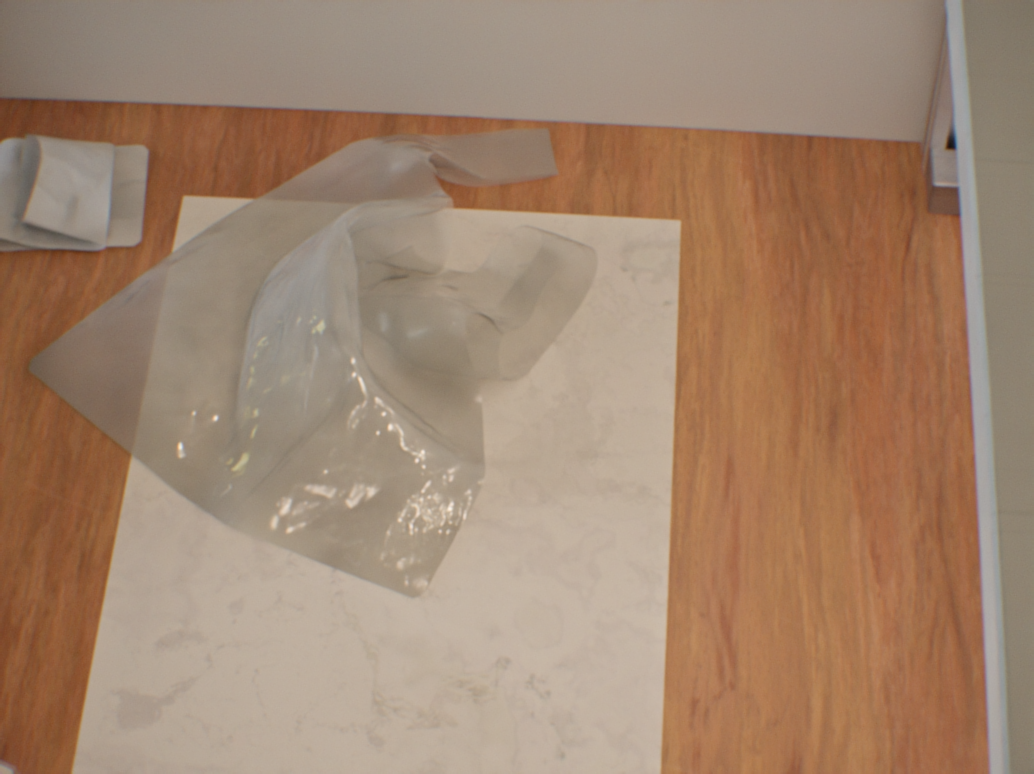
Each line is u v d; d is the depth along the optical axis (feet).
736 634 5.691
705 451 6.007
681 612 5.727
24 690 5.587
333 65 6.558
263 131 6.648
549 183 6.536
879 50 6.383
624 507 5.902
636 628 5.696
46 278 6.332
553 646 5.666
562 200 6.499
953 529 5.870
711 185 6.535
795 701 5.583
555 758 5.488
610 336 6.218
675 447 6.014
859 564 5.809
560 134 6.644
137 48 6.548
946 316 6.269
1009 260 1.896
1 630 5.684
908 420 6.067
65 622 5.700
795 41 6.379
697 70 6.487
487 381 6.129
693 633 5.693
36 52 6.580
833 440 6.029
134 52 6.561
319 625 5.697
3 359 6.171
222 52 6.543
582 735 5.524
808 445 6.020
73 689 5.590
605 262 6.365
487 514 5.888
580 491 5.929
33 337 6.214
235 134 6.641
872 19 6.298
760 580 5.782
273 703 5.569
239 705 5.565
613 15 6.351
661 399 6.098
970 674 5.626
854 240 6.422
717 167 6.575
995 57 2.031
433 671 5.624
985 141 1.972
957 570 5.799
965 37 2.045
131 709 5.556
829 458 5.996
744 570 5.799
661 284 6.322
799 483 5.951
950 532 5.865
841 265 6.370
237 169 6.563
